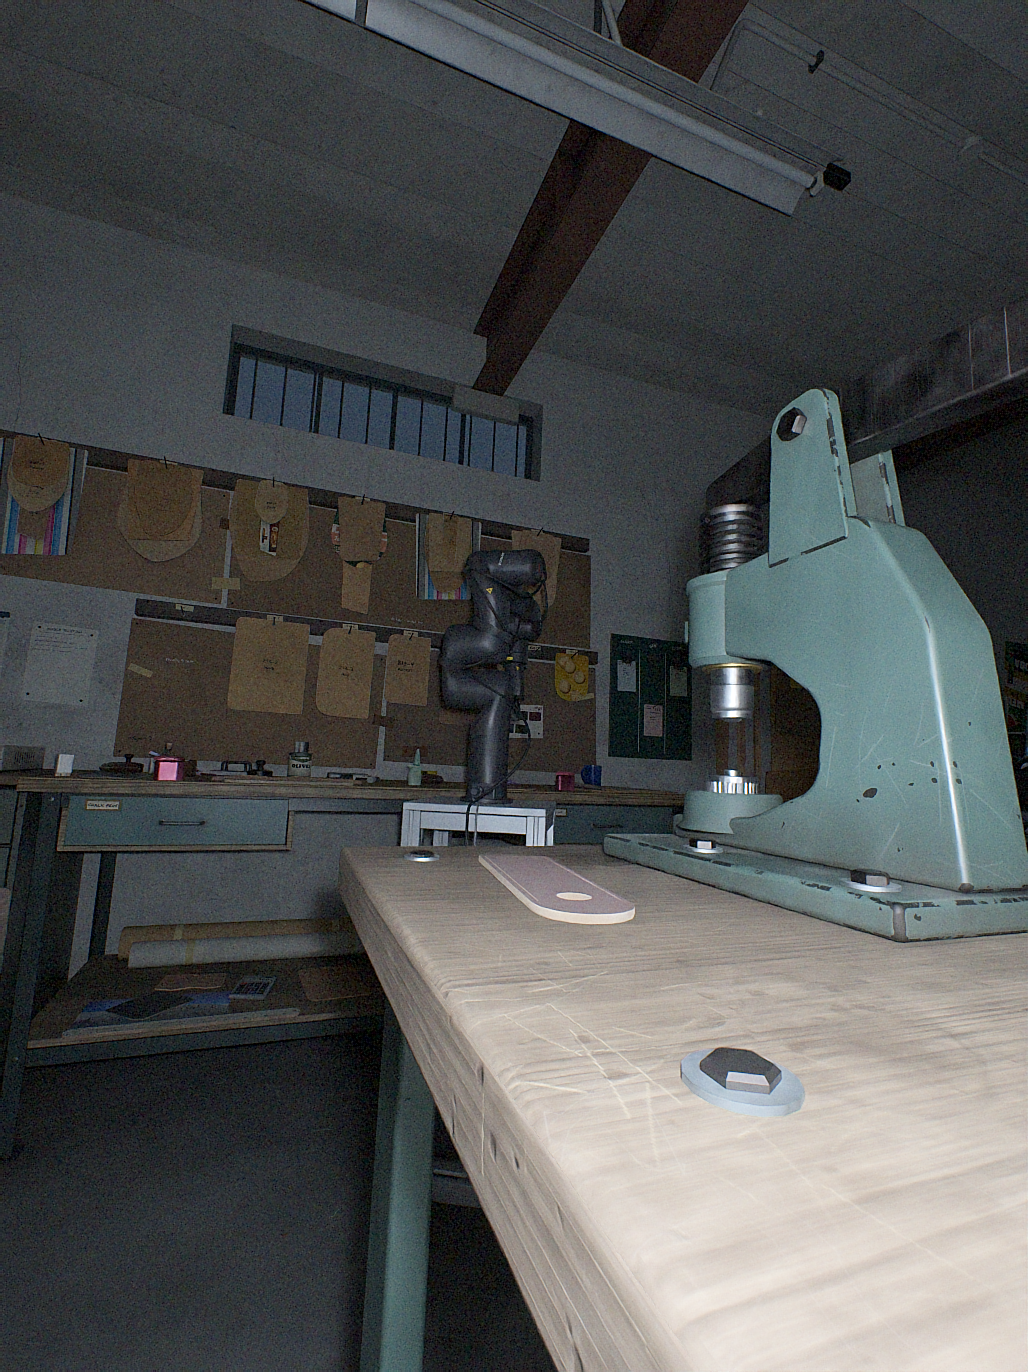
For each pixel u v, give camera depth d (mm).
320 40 1770
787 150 1646
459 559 2704
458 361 2892
